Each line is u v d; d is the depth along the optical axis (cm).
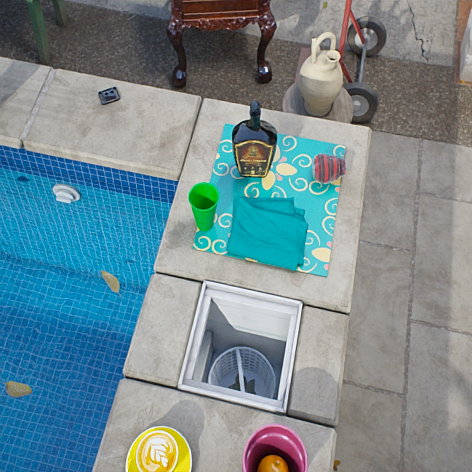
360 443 253.9
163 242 188.6
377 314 281.3
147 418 162.8
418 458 251.3
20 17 374.3
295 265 182.5
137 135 208.8
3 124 210.9
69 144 206.9
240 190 197.4
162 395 165.7
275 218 189.6
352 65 356.1
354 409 260.5
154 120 212.0
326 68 260.6
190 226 191.4
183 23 321.9
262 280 182.3
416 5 379.4
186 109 214.4
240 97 344.7
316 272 183.1
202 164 202.9
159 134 209.0
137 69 354.9
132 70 354.5
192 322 176.5
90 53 360.7
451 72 352.8
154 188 212.0
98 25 371.8
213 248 187.1
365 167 202.7
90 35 367.7
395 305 283.4
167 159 203.9
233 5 318.4
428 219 305.8
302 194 196.7
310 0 382.4
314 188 197.8
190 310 177.7
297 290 180.7
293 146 206.0
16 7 378.4
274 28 324.8
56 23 372.3
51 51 361.2
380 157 324.3
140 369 169.3
